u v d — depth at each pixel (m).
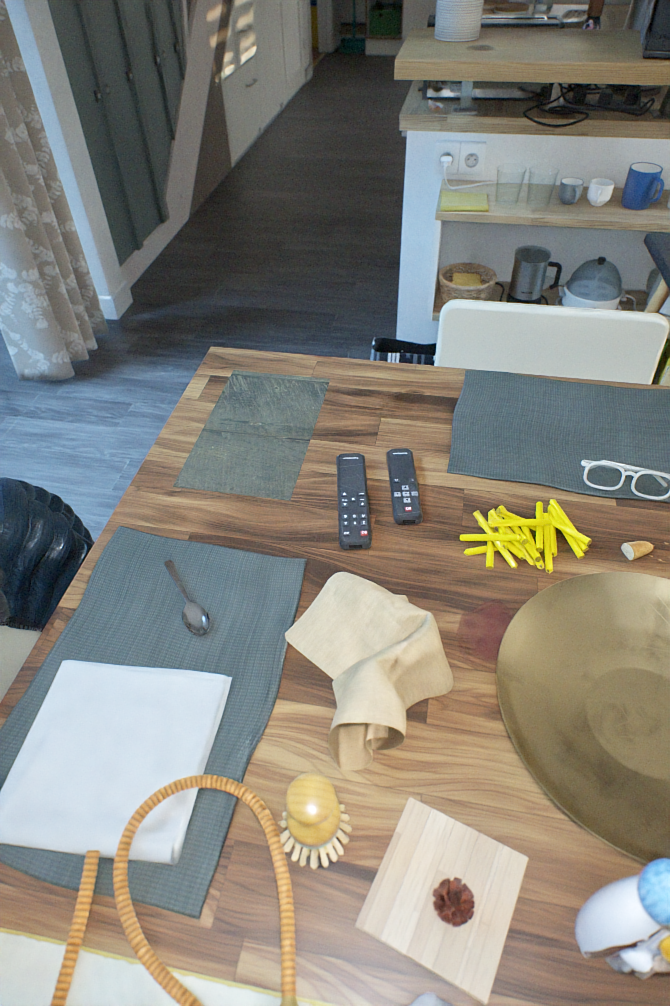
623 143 1.759
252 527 0.904
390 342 2.233
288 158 4.255
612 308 1.889
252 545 0.881
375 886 0.582
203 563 0.857
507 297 1.975
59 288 2.327
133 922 0.559
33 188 2.148
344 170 4.073
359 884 0.589
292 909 0.569
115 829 0.614
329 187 3.873
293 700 0.718
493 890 0.577
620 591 0.769
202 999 0.532
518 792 0.643
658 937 0.476
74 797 0.643
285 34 4.913
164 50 3.116
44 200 2.181
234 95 4.033
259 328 2.743
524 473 0.965
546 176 1.852
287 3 4.872
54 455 2.188
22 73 2.004
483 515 0.911
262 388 1.136
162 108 3.165
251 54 4.244
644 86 1.846
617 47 1.540
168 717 0.701
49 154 2.175
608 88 1.906
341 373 1.165
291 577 0.835
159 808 0.633
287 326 2.749
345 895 0.583
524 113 1.760
